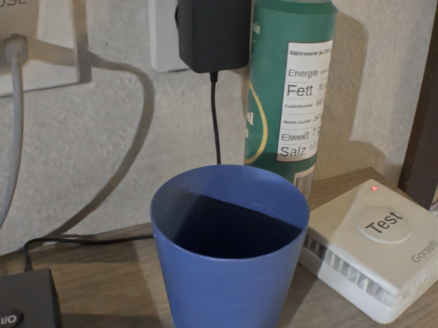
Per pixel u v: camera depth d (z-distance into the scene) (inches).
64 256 14.21
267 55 11.24
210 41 11.38
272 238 10.55
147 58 12.97
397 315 11.96
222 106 14.82
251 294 8.30
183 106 14.24
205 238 11.04
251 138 12.82
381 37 16.04
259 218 10.64
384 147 19.12
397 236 12.72
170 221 10.03
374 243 12.63
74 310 12.32
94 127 13.37
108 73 12.71
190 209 10.46
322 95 11.94
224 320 8.73
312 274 13.76
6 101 11.86
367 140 18.45
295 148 12.37
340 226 13.30
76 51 11.70
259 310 8.75
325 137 17.37
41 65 11.42
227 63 11.89
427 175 20.57
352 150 18.36
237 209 10.76
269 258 7.82
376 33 15.85
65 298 12.69
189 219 10.55
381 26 15.78
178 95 13.98
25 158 12.92
